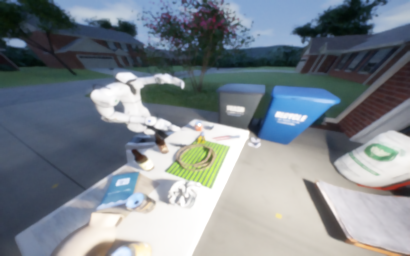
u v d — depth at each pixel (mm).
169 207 490
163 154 774
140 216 461
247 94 1405
